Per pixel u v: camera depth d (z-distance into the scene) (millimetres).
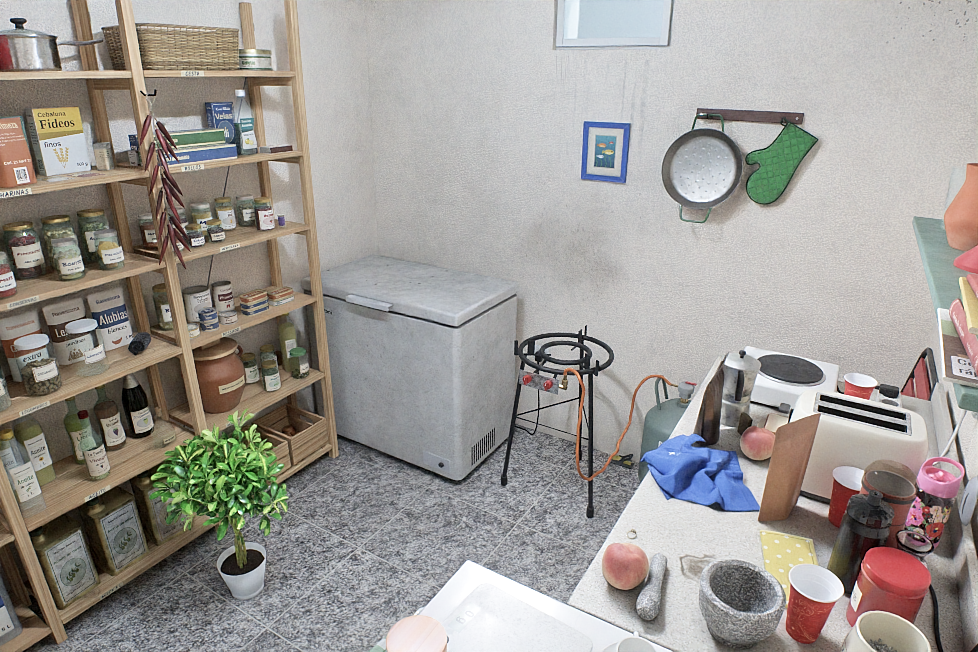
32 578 1826
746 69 2179
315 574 2264
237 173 2537
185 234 2009
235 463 1921
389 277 2880
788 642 950
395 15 2871
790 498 1209
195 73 1964
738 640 910
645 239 2586
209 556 2337
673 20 2253
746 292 2434
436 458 2762
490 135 2813
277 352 2835
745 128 2244
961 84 1864
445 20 2744
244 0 2389
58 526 1984
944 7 1824
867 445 1191
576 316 2881
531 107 2664
